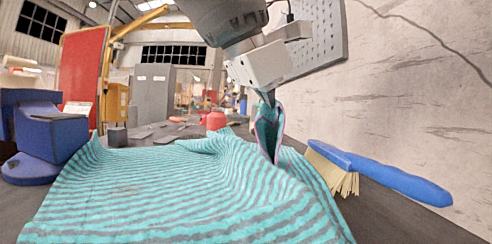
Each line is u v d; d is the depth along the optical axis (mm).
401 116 189
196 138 487
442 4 85
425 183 68
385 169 112
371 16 231
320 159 252
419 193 69
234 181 191
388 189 187
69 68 1113
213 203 151
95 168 174
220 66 3041
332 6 336
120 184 150
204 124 815
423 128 147
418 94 156
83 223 77
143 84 2838
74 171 136
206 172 228
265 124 253
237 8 133
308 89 541
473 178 65
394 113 203
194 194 164
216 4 130
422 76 146
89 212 91
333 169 222
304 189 114
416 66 155
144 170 201
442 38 102
